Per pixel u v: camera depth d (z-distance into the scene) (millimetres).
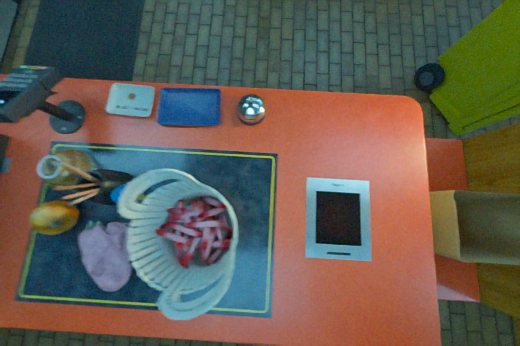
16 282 466
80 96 542
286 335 446
